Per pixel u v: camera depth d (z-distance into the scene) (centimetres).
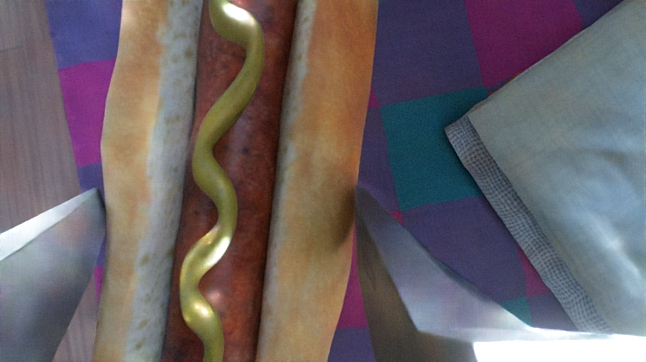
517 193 14.7
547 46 15.5
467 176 15.4
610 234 13.9
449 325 7.3
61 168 16.1
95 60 16.1
